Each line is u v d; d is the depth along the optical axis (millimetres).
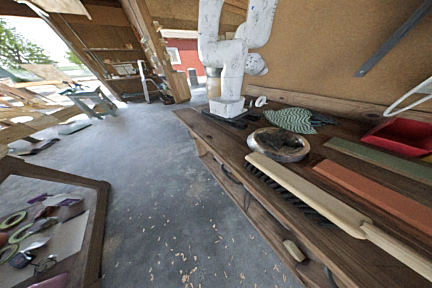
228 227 777
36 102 2080
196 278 601
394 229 169
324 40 408
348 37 365
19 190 1088
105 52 2671
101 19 2324
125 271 632
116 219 847
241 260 647
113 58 2806
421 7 244
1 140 1483
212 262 646
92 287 562
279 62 562
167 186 1055
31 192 1065
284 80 589
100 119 2437
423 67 298
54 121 1980
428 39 276
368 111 405
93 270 604
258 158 220
